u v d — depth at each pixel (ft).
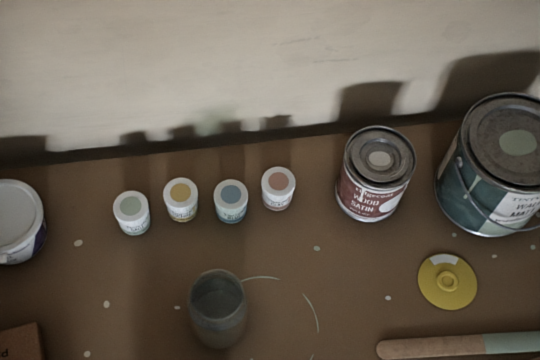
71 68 3.178
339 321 3.391
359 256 3.543
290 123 3.860
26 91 3.281
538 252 3.583
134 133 3.724
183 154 3.772
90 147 3.785
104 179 3.691
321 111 3.797
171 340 3.327
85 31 2.976
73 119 3.532
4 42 2.970
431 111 3.966
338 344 3.342
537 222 3.657
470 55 3.539
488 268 3.536
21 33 2.936
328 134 4.026
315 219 3.626
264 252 3.536
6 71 3.136
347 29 3.211
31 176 3.686
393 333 3.374
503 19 3.321
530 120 3.348
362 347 3.339
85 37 3.009
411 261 3.540
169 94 3.457
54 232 3.551
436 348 3.333
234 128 3.822
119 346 3.308
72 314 3.369
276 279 3.475
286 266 3.507
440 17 3.236
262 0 2.960
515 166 3.235
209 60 3.265
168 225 3.586
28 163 3.841
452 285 3.474
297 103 3.693
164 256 3.511
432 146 3.840
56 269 3.466
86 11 2.872
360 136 3.433
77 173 3.702
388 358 3.306
